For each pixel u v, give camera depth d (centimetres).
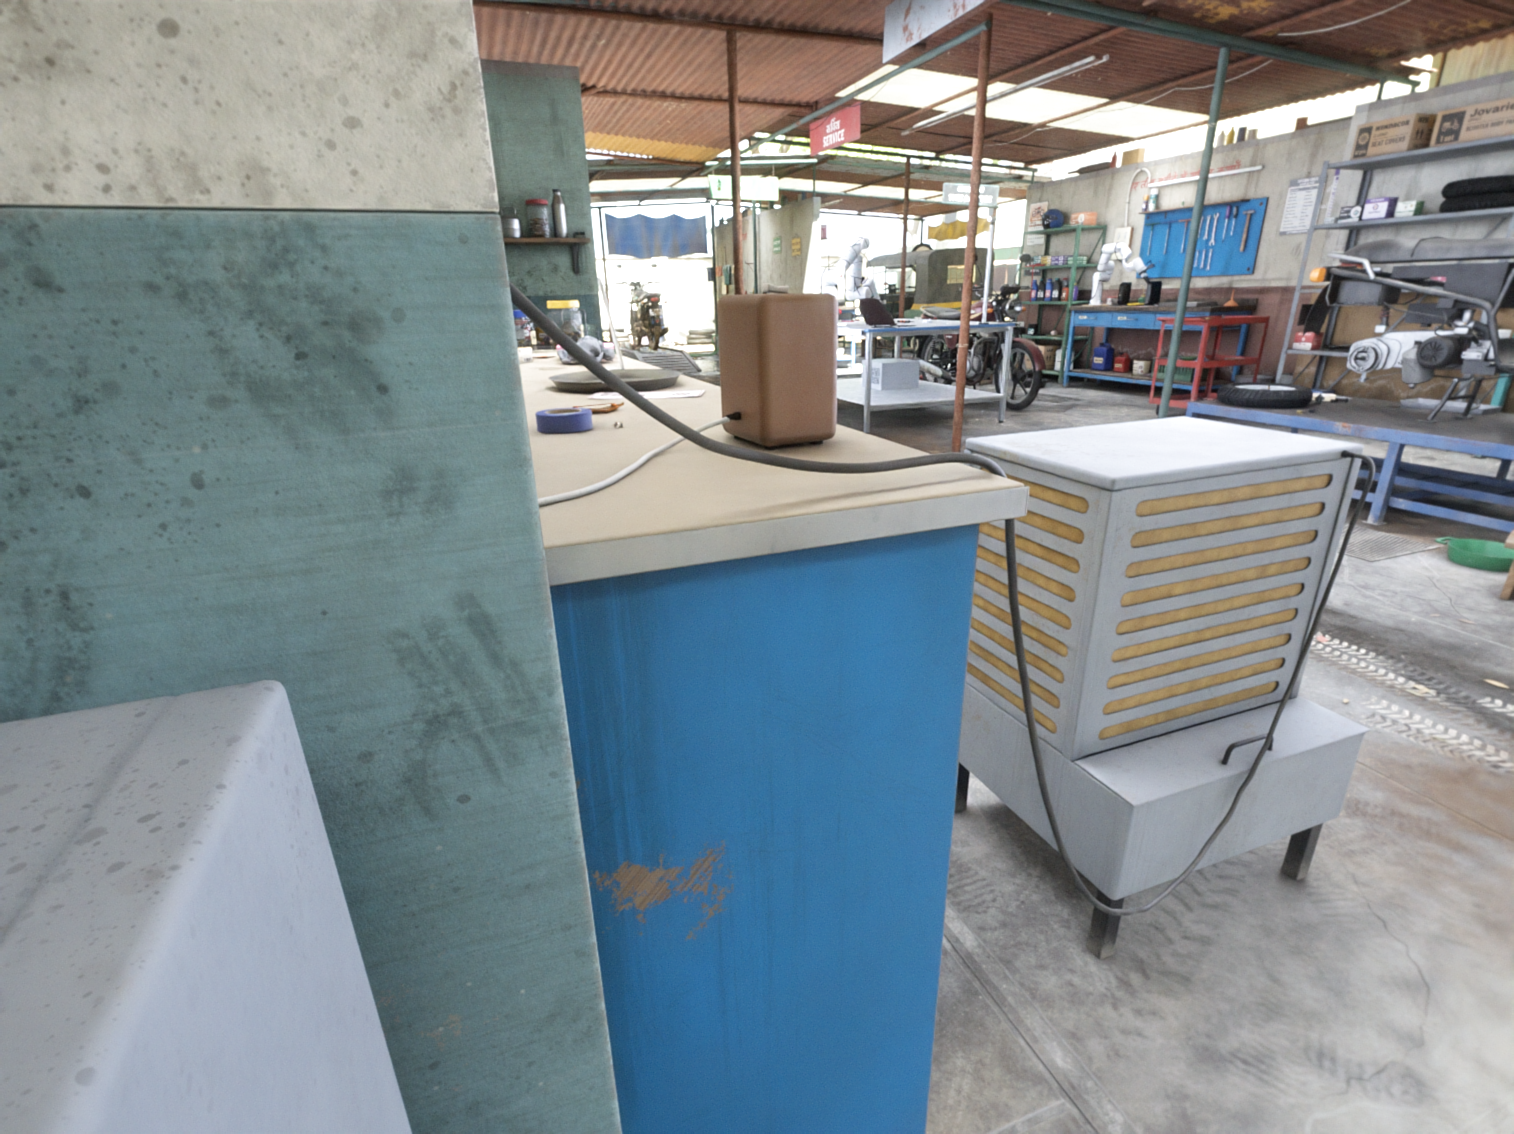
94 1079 8.8
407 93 21.5
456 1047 33.2
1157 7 439.7
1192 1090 101.2
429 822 29.1
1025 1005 114.1
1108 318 753.1
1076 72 562.2
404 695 27.1
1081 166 828.1
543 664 28.7
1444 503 363.1
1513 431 312.0
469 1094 34.3
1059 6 425.4
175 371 21.6
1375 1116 97.5
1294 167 620.2
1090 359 852.0
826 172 1048.8
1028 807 130.0
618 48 465.5
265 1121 13.1
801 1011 63.3
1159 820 111.4
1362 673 207.6
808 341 61.0
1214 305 679.0
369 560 25.2
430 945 31.0
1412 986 115.3
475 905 31.1
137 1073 9.5
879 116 703.8
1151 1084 102.1
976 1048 107.5
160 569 23.1
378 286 22.7
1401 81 533.8
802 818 56.2
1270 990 115.2
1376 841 145.3
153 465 22.2
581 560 41.1
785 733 52.9
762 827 55.0
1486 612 243.7
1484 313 443.8
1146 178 750.6
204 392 22.0
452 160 22.4
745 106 588.5
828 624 51.2
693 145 792.0
